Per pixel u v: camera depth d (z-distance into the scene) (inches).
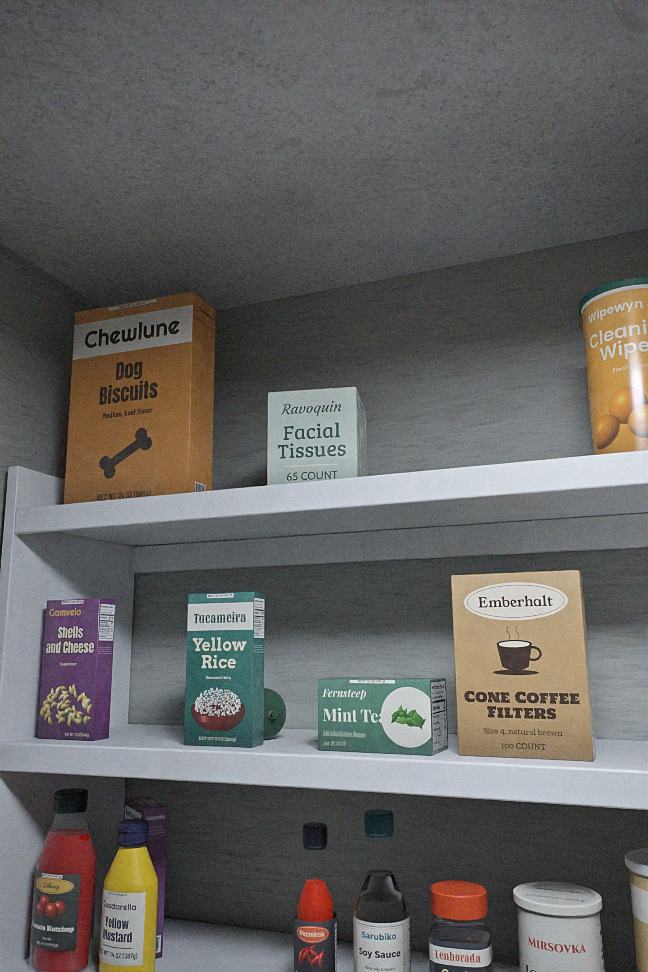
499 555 42.76
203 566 48.61
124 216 41.56
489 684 32.84
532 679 32.24
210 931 43.52
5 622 40.60
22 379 44.90
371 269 47.36
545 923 30.27
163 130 34.82
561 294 44.21
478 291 46.09
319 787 32.83
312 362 49.35
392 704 33.80
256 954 40.15
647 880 29.97
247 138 35.37
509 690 32.50
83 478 42.75
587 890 32.15
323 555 45.76
